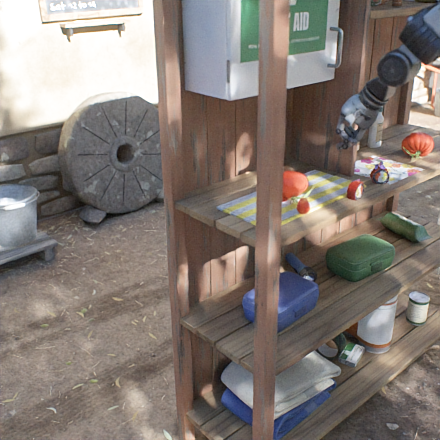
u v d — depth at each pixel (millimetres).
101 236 3146
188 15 1255
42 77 3076
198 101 1385
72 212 3449
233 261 1670
